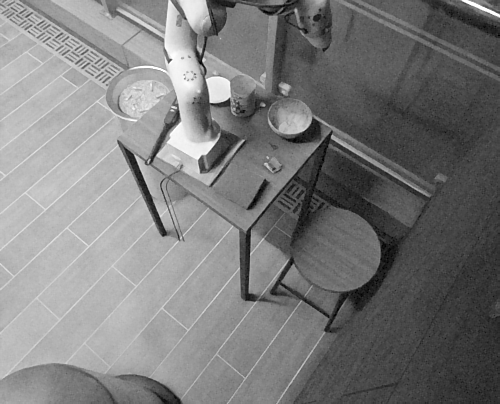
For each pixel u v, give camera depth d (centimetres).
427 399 36.7
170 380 159.1
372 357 71.9
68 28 246.4
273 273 179.0
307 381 159.3
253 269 179.7
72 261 180.4
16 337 165.6
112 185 197.9
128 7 229.2
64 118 215.9
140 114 145.7
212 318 169.9
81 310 170.8
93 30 224.3
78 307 171.4
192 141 111.0
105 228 187.7
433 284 64.3
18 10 252.9
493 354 30.6
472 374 31.7
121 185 198.0
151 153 118.2
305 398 127.8
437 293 58.3
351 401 64.8
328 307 172.6
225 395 156.9
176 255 182.2
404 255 128.6
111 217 190.2
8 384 89.0
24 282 175.9
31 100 221.1
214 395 156.9
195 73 95.2
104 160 204.3
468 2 105.1
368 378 64.1
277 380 159.5
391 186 178.9
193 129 106.1
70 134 211.2
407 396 42.1
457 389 32.4
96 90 224.8
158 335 166.6
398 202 175.4
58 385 88.4
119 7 227.9
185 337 166.4
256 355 163.6
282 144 122.0
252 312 171.2
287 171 117.8
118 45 218.3
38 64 233.0
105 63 233.7
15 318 169.0
